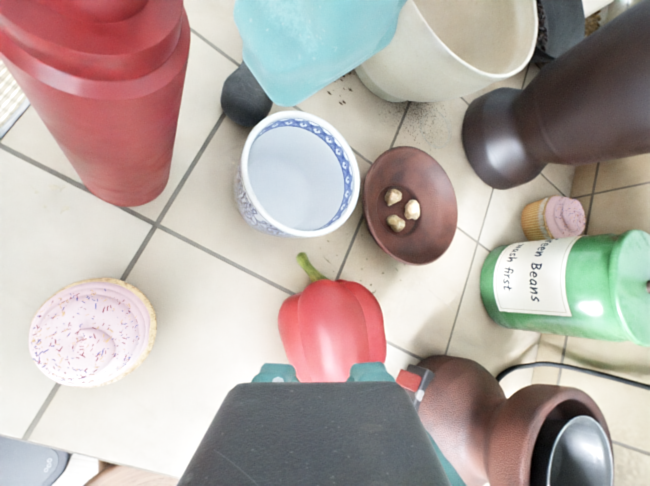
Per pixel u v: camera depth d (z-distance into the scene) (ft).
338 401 0.170
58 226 0.703
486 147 1.201
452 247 1.206
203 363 0.801
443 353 1.138
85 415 0.692
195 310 0.805
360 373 0.414
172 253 0.795
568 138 1.002
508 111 1.165
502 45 1.021
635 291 0.908
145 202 0.754
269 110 0.850
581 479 0.801
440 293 1.159
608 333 0.950
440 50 0.770
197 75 0.862
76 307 0.562
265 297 0.884
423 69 0.841
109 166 0.494
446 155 1.238
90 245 0.724
